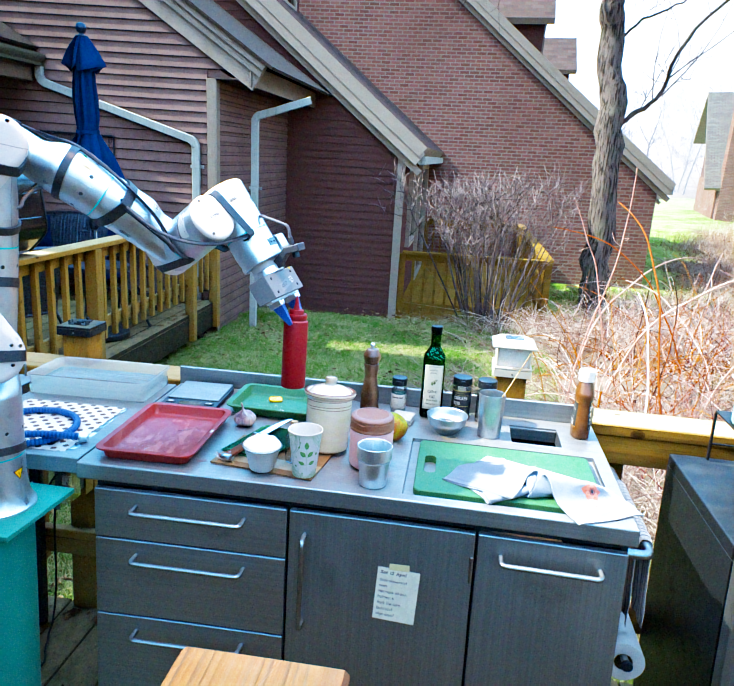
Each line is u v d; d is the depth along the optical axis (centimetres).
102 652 178.9
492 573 157.5
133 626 175.7
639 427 208.0
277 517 162.5
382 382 645.8
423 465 171.9
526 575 156.3
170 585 171.3
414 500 155.5
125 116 740.6
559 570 154.8
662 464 210.7
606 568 153.0
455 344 790.0
